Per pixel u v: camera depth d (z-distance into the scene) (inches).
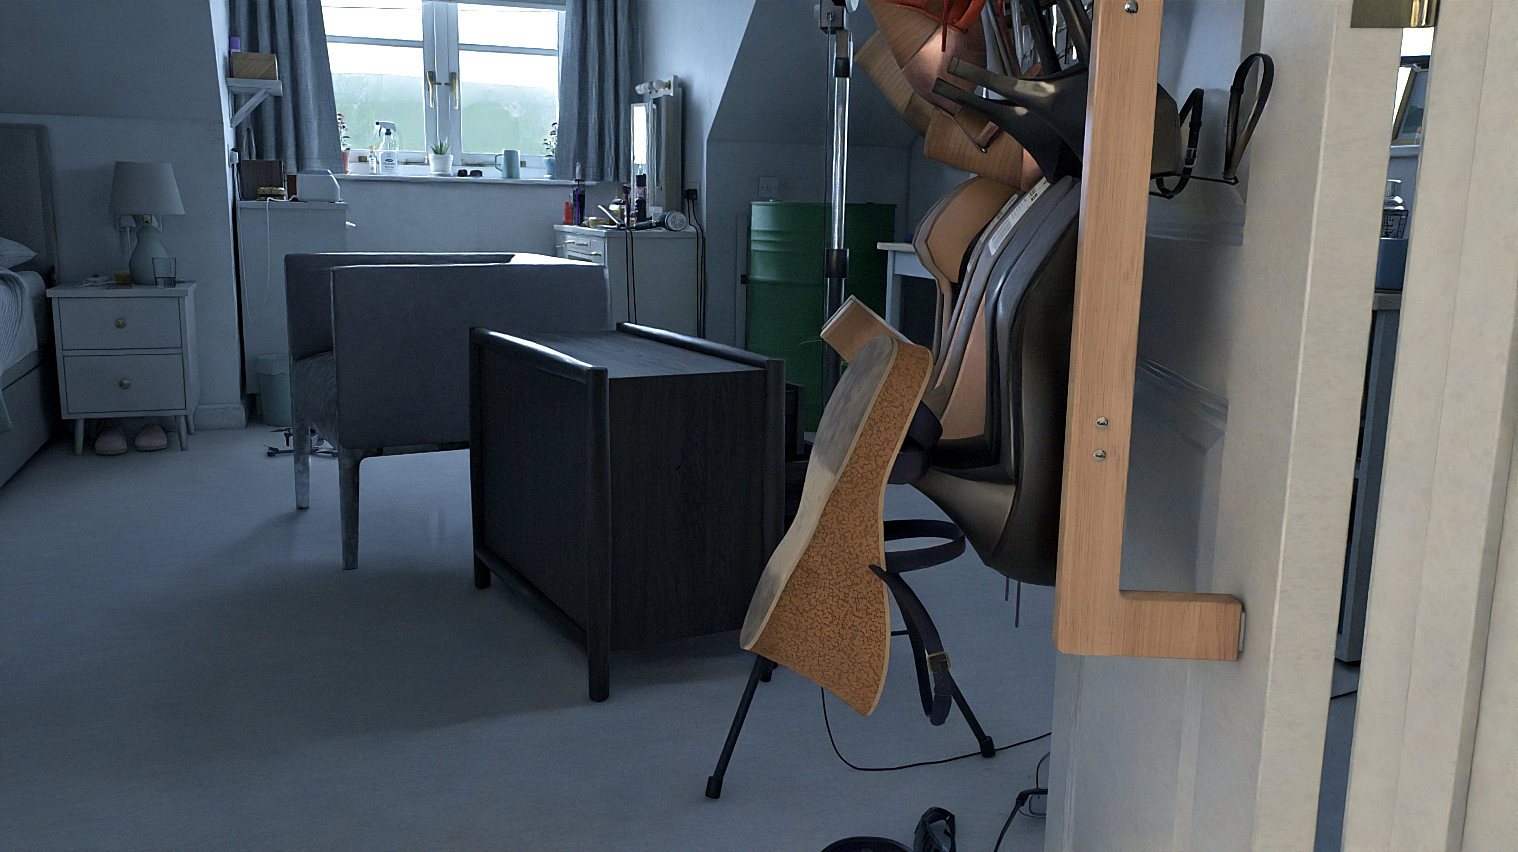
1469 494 23.50
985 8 43.85
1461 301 23.48
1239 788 28.85
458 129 238.87
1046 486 29.64
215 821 70.03
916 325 216.61
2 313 138.26
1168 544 35.75
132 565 117.23
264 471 157.50
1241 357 29.60
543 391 93.90
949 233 41.79
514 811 71.70
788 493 95.19
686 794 74.12
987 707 87.81
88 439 175.44
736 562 91.51
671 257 202.82
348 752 78.89
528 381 96.90
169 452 167.80
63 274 174.58
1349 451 26.17
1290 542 26.60
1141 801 37.95
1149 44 26.55
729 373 88.57
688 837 69.14
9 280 144.60
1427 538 24.42
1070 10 28.35
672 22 217.94
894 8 34.92
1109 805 42.15
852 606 30.52
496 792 73.94
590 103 232.62
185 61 167.42
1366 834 26.79
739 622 92.52
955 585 115.77
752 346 196.76
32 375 158.42
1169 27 37.48
